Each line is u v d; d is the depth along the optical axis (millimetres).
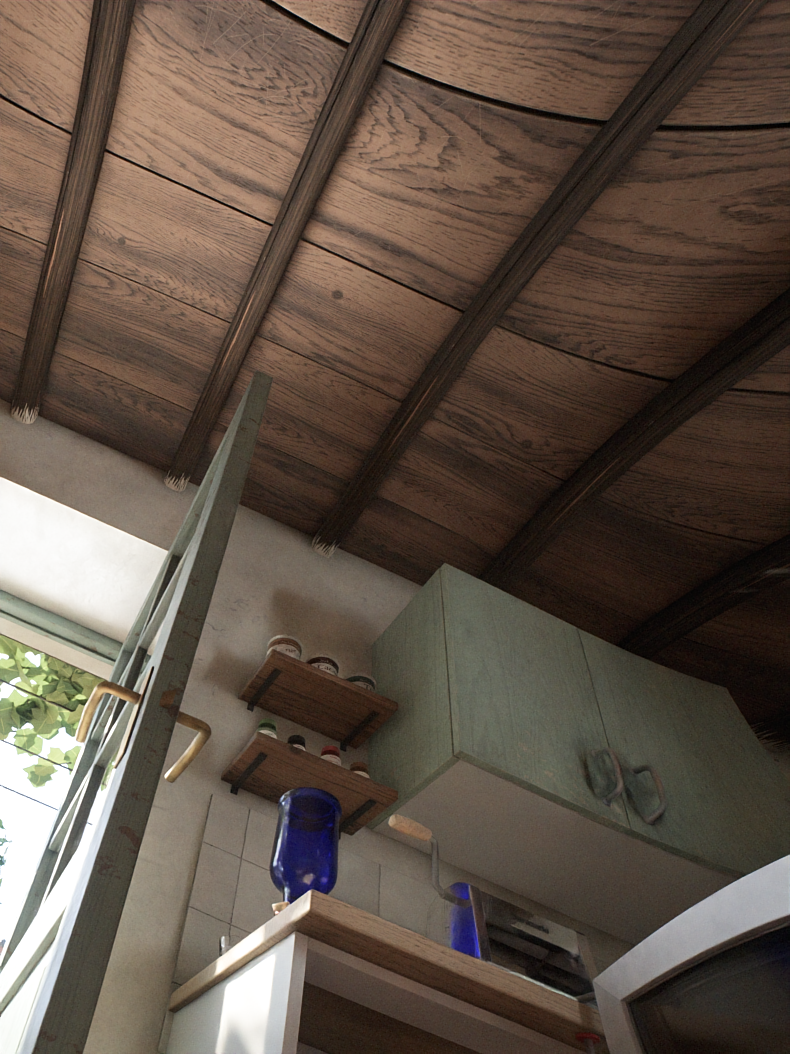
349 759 1652
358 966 863
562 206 1442
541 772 1336
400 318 1679
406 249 1584
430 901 1456
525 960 994
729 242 1514
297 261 1661
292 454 2012
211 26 1462
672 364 1623
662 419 1626
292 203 1527
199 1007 1073
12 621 2234
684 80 1366
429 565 2124
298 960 846
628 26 1394
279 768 1428
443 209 1527
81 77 1554
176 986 1202
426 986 872
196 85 1508
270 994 861
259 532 2113
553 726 1435
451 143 1471
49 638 2239
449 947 849
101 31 1455
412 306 1654
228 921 1302
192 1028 1065
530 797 1334
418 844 1530
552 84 1423
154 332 1886
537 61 1413
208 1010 1033
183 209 1654
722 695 1688
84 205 1662
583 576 1990
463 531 2014
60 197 1664
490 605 1645
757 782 1500
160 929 1269
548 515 1846
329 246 1622
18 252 1836
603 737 1464
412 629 1725
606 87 1422
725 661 2059
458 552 2065
